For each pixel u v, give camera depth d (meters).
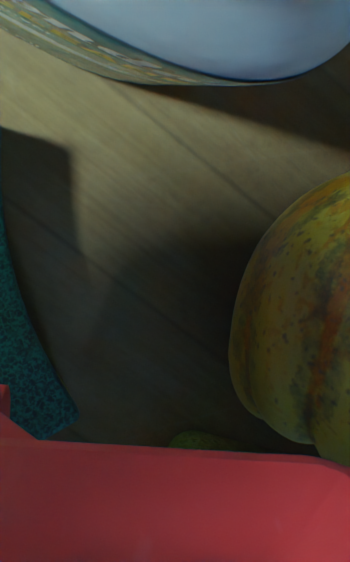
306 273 0.245
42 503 0.127
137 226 0.299
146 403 0.309
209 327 0.309
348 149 0.310
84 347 0.301
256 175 0.305
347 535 0.116
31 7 0.198
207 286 0.307
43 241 0.293
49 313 0.297
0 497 0.128
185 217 0.302
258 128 0.302
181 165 0.299
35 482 0.132
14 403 0.271
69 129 0.289
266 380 0.250
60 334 0.299
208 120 0.298
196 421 0.314
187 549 0.118
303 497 0.131
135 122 0.293
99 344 0.302
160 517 0.125
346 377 0.235
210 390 0.313
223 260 0.307
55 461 0.138
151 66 0.203
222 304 0.309
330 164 0.310
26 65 0.283
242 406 0.316
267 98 0.302
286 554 0.117
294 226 0.257
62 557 0.115
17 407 0.271
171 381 0.309
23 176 0.288
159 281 0.303
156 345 0.306
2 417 0.176
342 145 0.310
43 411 0.273
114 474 0.136
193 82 0.217
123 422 0.308
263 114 0.302
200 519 0.125
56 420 0.274
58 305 0.297
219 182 0.302
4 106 0.284
